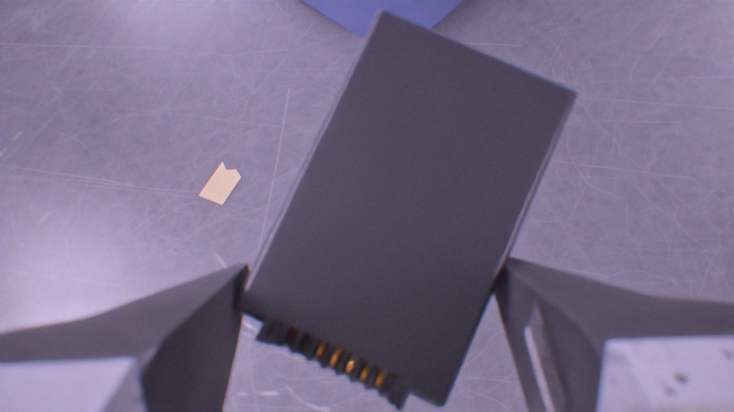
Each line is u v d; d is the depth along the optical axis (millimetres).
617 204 332
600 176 343
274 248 112
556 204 336
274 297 110
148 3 468
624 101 370
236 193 363
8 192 381
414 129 115
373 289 110
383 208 113
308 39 428
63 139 400
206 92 411
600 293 90
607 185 339
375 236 112
